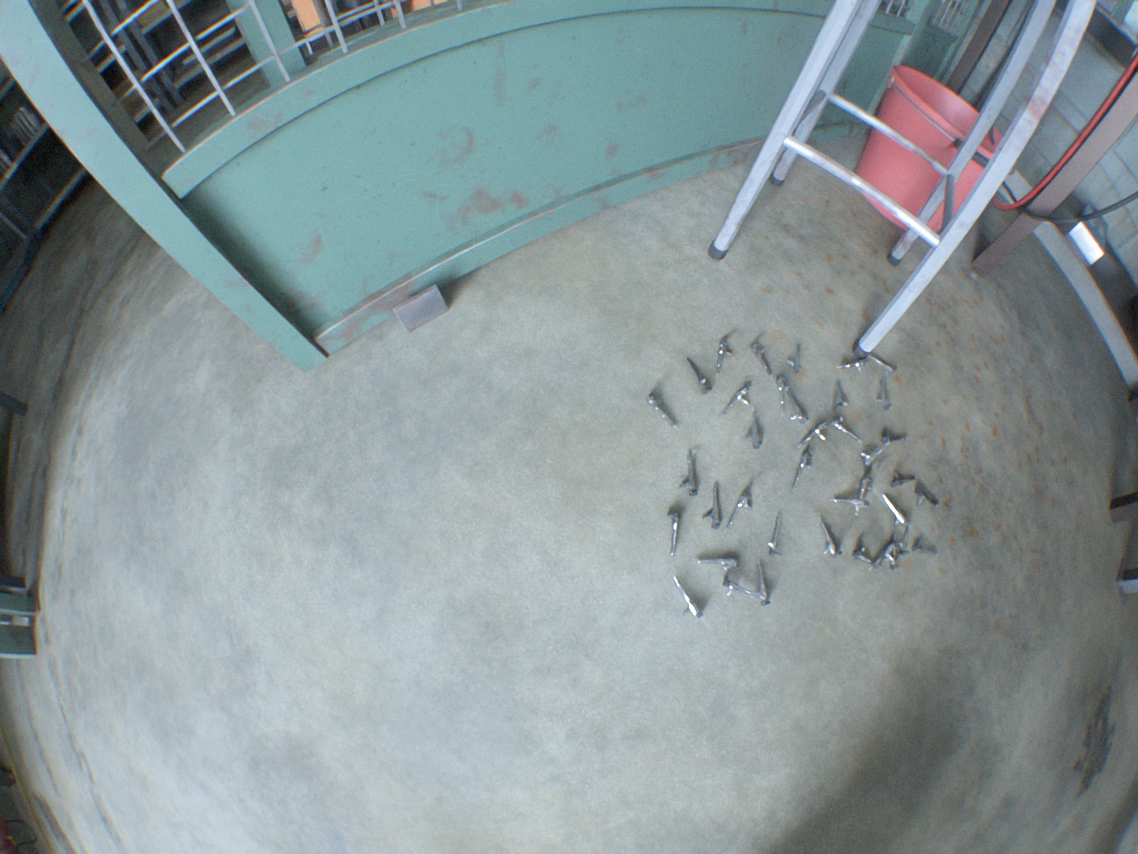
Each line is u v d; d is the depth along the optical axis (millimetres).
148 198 169
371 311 449
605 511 426
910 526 414
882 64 457
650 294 507
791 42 371
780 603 393
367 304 438
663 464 440
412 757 343
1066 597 360
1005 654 348
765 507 425
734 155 548
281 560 405
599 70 332
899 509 420
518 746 351
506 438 450
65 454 443
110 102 95
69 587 363
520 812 326
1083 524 395
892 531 413
